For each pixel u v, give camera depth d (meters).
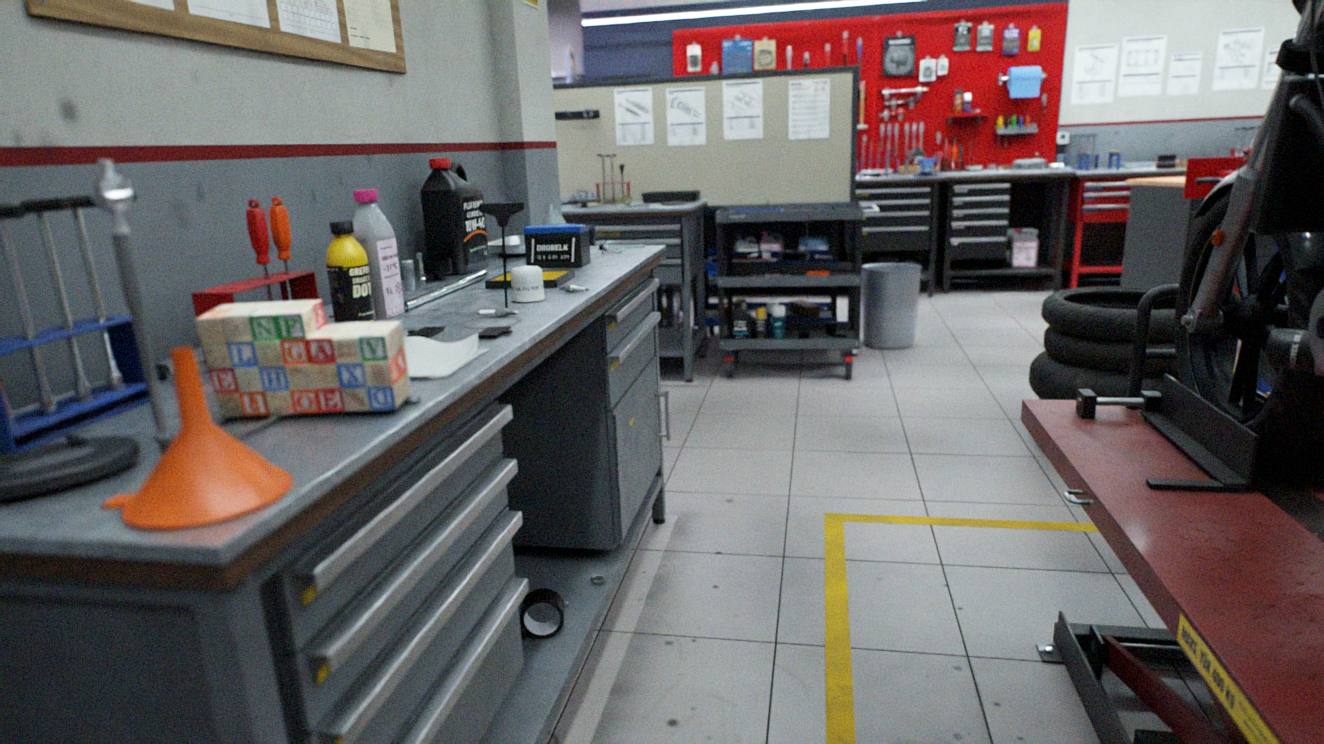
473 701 1.226
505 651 1.350
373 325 0.986
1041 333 5.065
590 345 1.980
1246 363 1.732
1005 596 2.219
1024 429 3.454
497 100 2.666
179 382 0.721
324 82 1.739
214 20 1.410
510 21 2.598
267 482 0.751
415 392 1.069
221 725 0.754
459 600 1.112
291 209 1.635
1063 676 1.885
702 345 4.818
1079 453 1.839
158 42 1.303
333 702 0.870
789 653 2.014
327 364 0.957
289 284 1.409
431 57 2.213
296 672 0.814
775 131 4.484
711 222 7.249
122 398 1.068
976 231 6.276
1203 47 6.212
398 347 0.988
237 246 1.485
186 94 1.362
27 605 0.855
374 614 0.899
